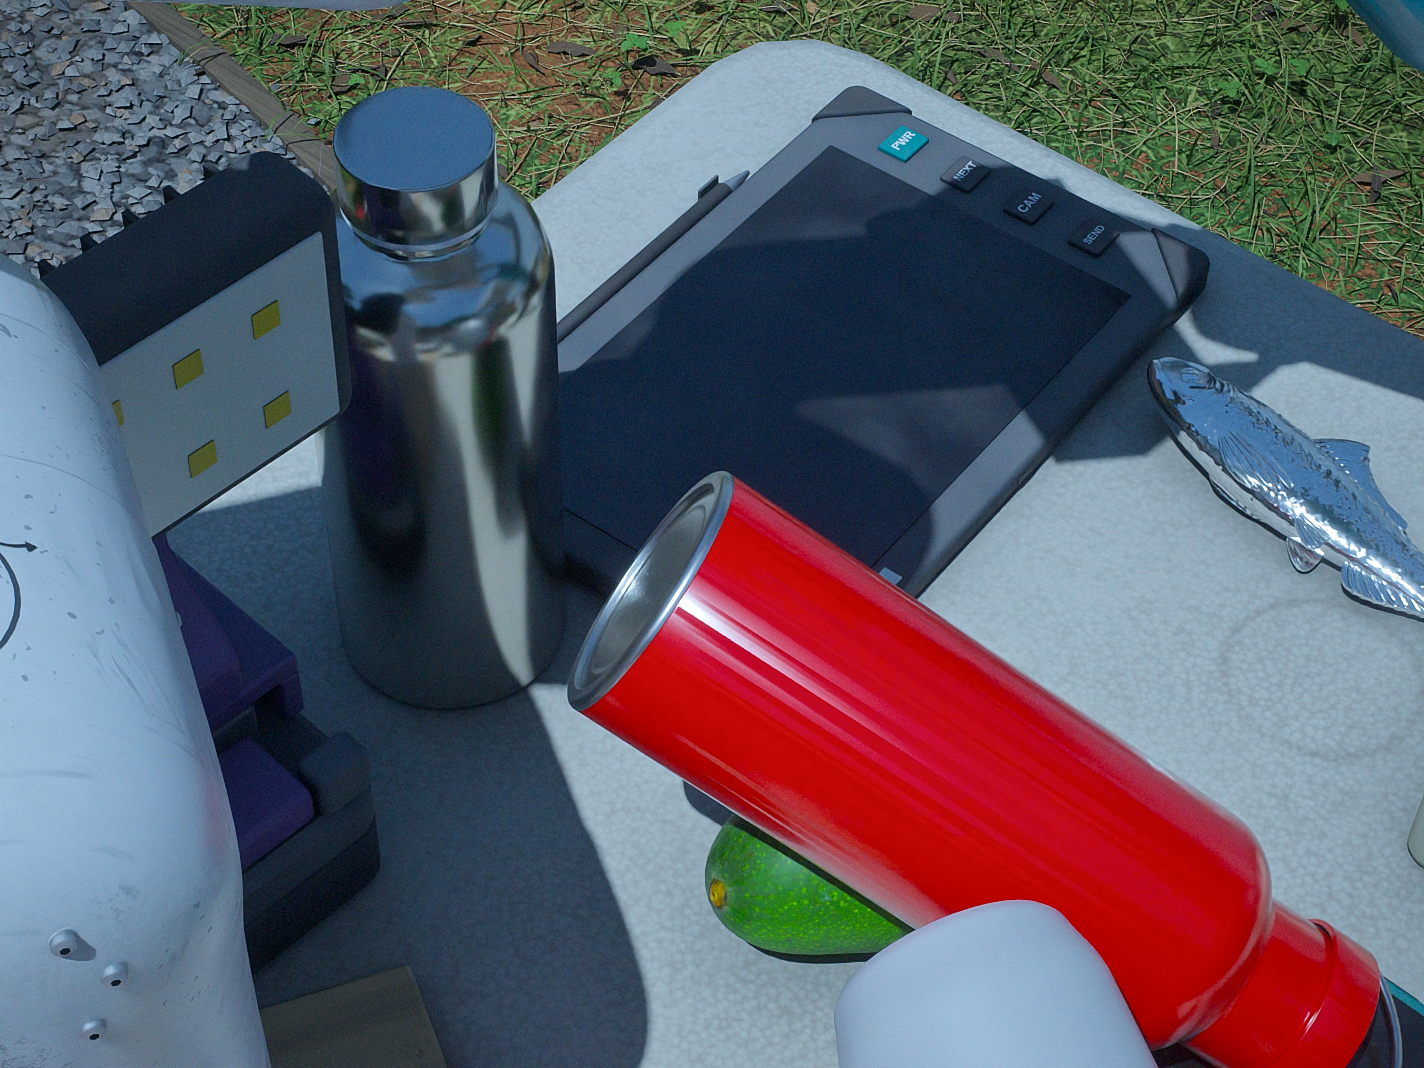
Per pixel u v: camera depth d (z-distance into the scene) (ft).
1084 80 7.330
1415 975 2.609
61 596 1.537
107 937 1.495
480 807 2.718
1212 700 2.827
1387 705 2.827
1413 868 2.691
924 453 2.994
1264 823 2.724
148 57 7.332
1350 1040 2.353
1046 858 2.254
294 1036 2.498
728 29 7.446
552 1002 2.570
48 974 1.486
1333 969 2.366
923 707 2.232
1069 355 3.100
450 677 2.750
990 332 3.122
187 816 1.531
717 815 2.718
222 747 2.533
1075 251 3.219
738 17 7.480
